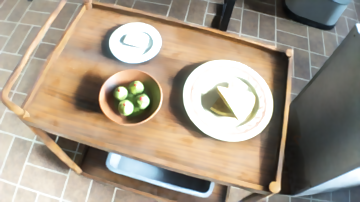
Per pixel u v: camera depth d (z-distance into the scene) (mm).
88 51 858
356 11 2297
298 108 1423
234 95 783
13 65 1673
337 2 1847
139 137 751
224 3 2049
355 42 951
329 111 1140
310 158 1291
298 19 2090
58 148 983
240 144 772
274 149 775
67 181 1398
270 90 863
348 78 1005
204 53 899
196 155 745
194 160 739
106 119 763
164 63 865
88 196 1378
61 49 850
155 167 1360
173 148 747
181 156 740
